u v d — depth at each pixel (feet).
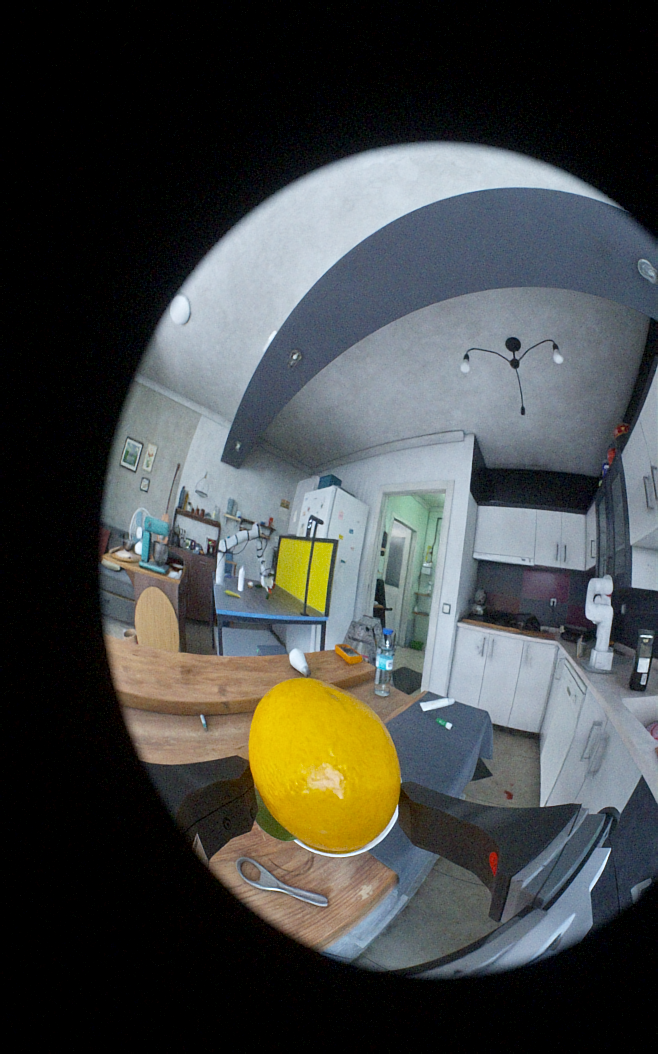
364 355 4.266
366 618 7.013
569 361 3.239
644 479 1.980
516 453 7.598
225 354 2.188
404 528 18.271
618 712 1.278
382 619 10.381
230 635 4.726
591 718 1.903
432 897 0.857
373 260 1.091
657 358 0.880
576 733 2.253
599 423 4.517
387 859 0.401
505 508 7.570
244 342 2.323
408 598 13.973
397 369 4.796
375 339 3.790
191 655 0.784
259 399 3.134
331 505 6.602
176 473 2.990
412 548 14.293
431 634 6.748
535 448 6.945
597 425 4.633
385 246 0.920
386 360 4.482
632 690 1.637
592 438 5.240
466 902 0.752
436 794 0.225
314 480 7.977
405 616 13.882
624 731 0.977
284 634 7.726
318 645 6.370
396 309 1.887
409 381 5.221
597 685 2.056
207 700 0.608
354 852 0.305
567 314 2.161
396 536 14.800
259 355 3.110
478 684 6.268
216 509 5.939
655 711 1.204
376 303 1.758
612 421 4.144
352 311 1.821
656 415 1.363
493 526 7.680
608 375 2.927
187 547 4.217
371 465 9.123
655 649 2.317
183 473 3.513
